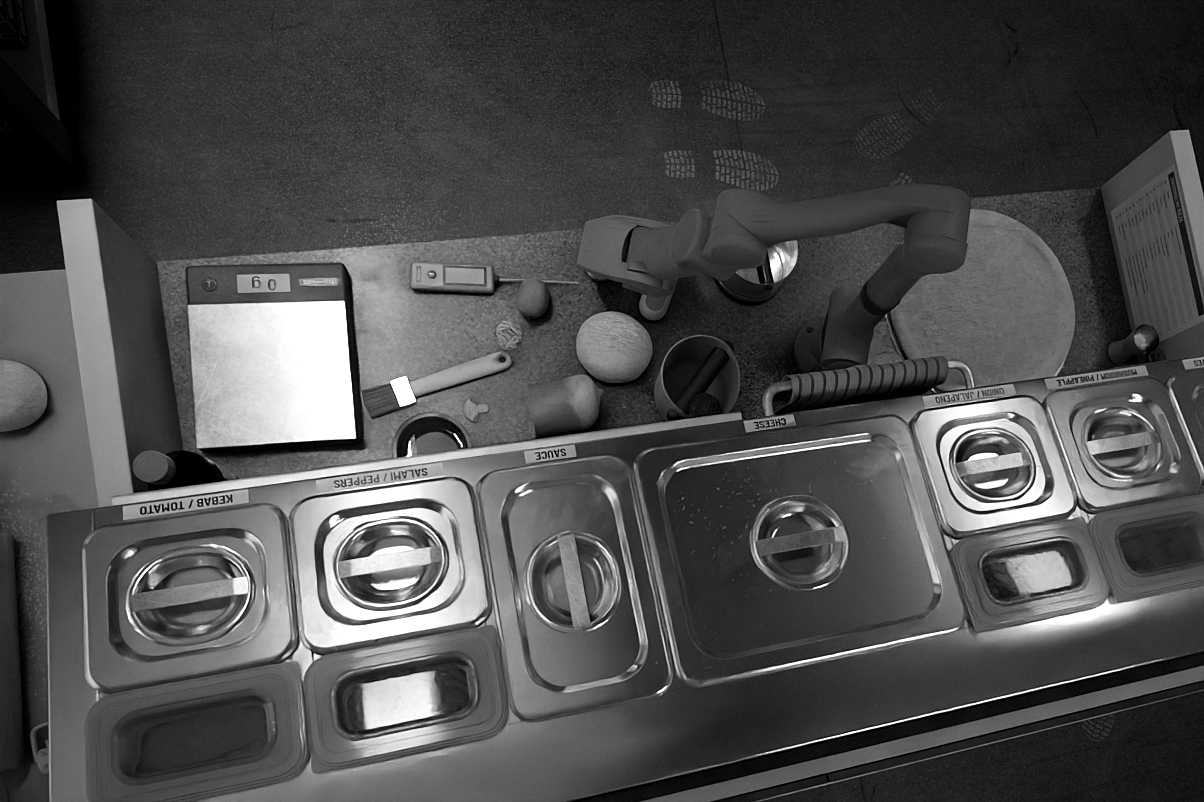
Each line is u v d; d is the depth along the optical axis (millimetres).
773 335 1470
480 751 921
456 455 1033
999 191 2614
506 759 923
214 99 2137
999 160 2625
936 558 1079
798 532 1084
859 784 2323
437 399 1335
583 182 2326
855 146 2521
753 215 1079
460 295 1359
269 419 1245
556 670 961
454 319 1353
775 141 2465
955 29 2639
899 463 1119
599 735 948
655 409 1410
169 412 1218
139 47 2111
